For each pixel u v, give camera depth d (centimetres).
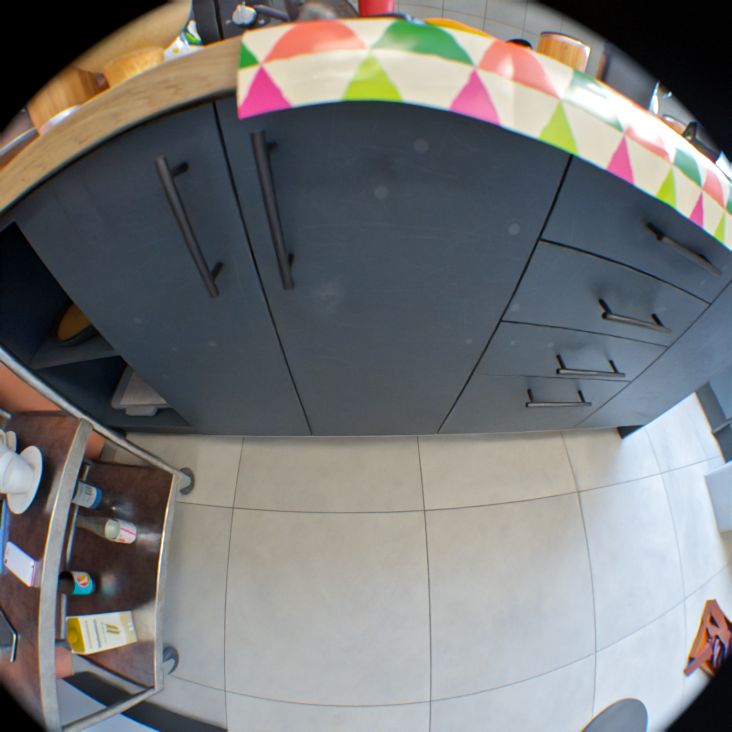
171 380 50.7
